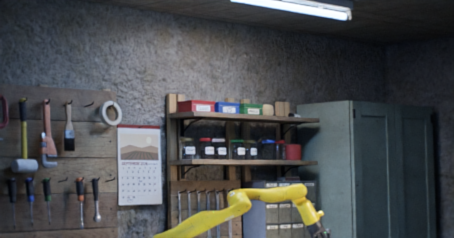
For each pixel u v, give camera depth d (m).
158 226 5.074
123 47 4.973
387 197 5.779
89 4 4.854
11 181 4.351
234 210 4.876
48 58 4.646
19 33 4.551
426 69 6.294
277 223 5.408
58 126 4.604
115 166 4.825
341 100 6.178
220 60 5.449
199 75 5.335
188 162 4.992
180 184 5.116
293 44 5.900
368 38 6.213
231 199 4.905
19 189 4.435
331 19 5.482
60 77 4.694
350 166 5.577
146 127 5.027
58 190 4.582
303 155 5.807
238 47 5.550
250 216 5.413
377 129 5.751
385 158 5.788
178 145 5.156
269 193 4.968
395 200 5.819
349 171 5.580
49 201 4.544
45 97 4.562
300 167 5.819
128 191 4.913
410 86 6.368
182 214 5.114
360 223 5.573
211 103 5.108
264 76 5.684
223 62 5.461
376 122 5.748
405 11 5.272
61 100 4.624
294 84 5.880
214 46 5.423
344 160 5.606
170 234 4.854
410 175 5.955
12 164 4.383
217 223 4.890
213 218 4.869
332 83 6.127
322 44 6.079
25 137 4.416
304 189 5.015
